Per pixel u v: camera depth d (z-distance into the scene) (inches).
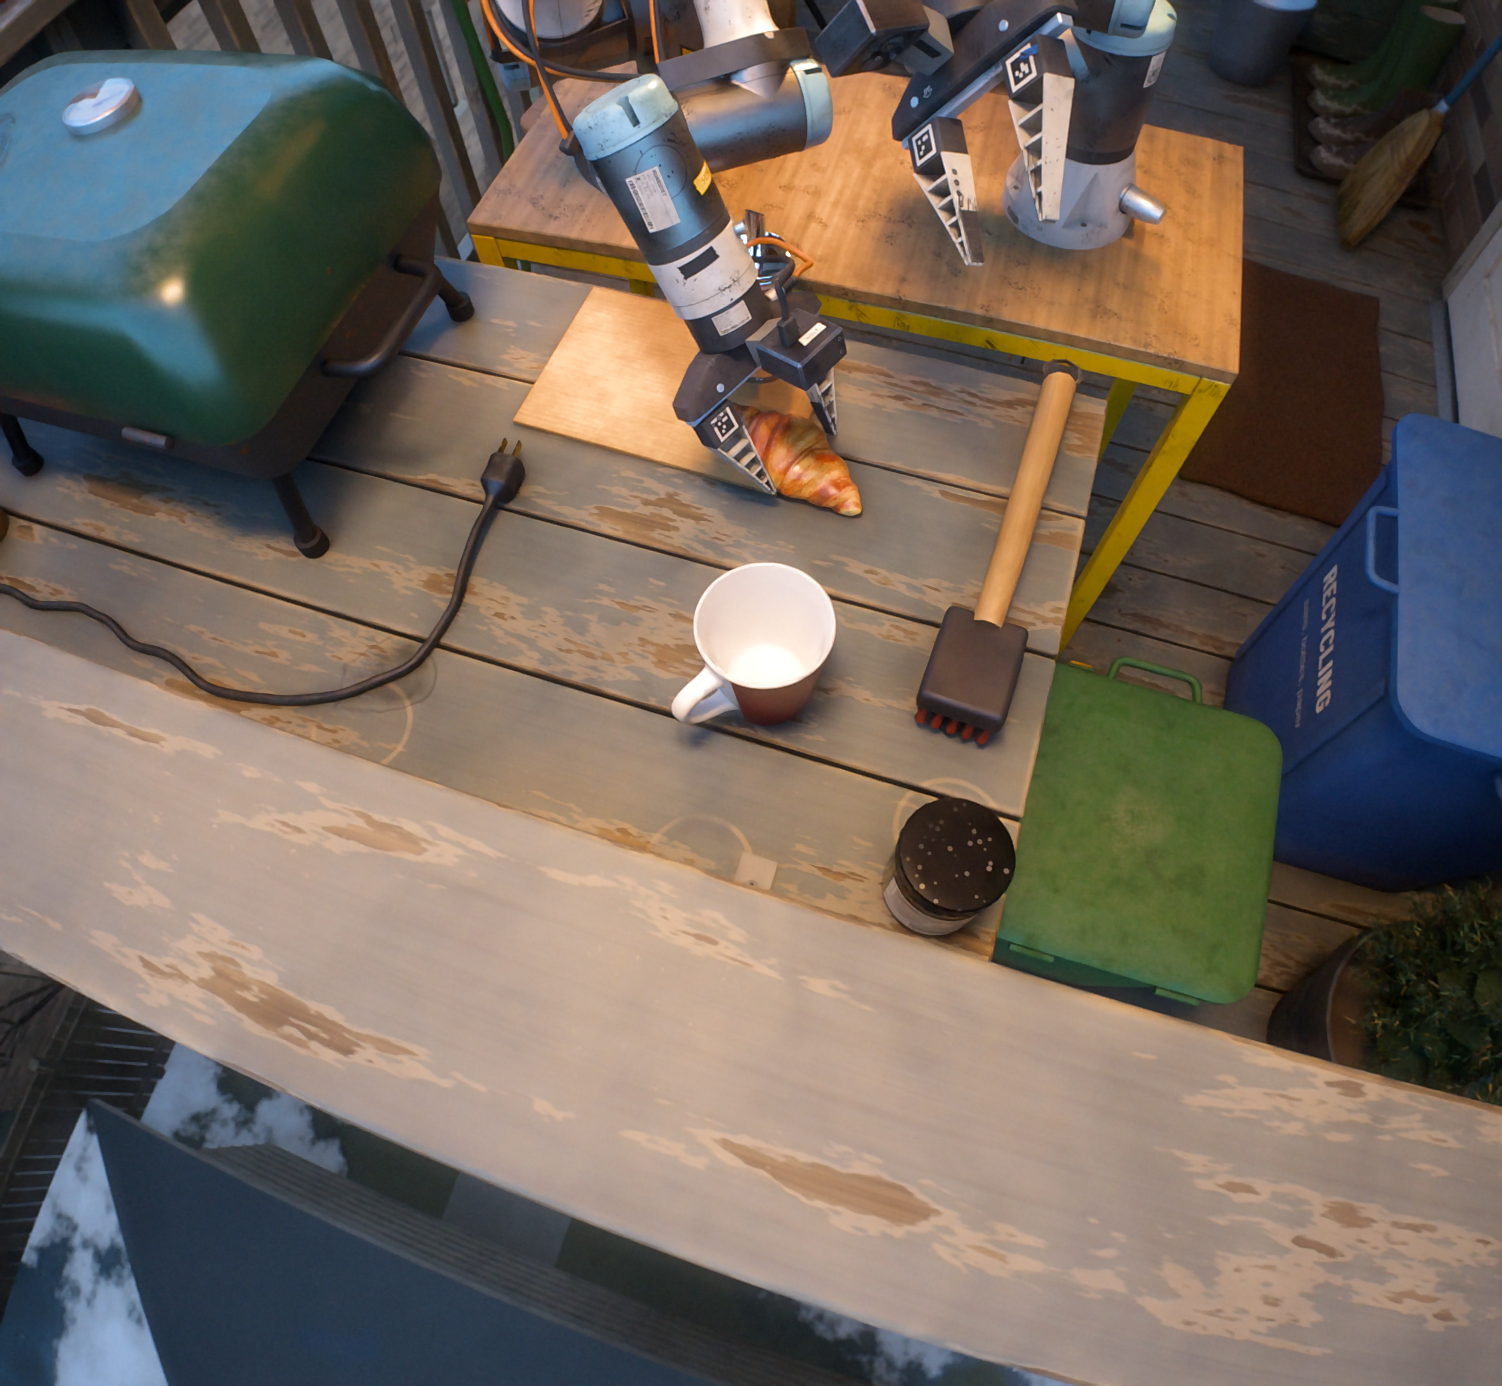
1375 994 41.33
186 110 21.79
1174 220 33.40
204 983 13.95
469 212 67.46
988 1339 11.68
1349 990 43.84
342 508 28.77
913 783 24.47
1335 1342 11.34
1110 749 41.16
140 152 21.12
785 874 23.53
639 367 30.55
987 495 28.26
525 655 26.38
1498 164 71.36
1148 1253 12.04
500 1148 12.90
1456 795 39.23
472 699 25.86
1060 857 39.19
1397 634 36.10
